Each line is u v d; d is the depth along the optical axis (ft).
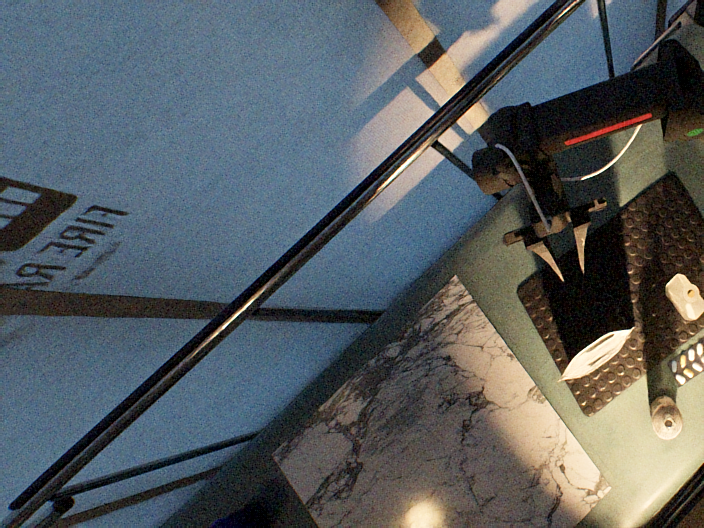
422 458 3.240
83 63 1.680
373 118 2.874
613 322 3.341
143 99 1.894
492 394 3.289
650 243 3.406
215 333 2.565
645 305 3.354
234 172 2.431
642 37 4.845
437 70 2.971
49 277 2.136
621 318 3.344
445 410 3.278
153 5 1.702
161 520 4.679
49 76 1.640
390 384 3.300
